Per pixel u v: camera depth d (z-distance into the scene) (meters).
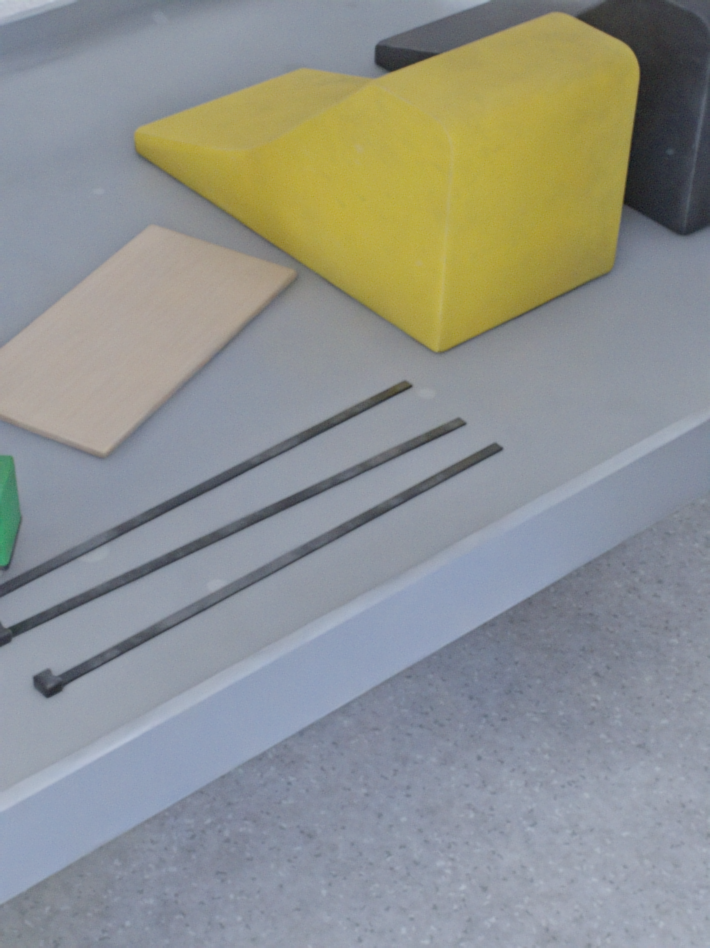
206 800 0.801
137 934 0.748
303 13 1.011
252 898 0.763
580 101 0.760
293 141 0.798
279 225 0.828
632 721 0.844
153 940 0.746
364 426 0.745
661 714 0.847
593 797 0.809
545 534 0.685
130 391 0.750
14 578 0.671
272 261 0.831
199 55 0.972
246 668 0.612
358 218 0.784
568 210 0.789
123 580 0.672
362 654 0.647
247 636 0.655
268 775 0.813
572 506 0.688
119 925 0.751
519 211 0.768
